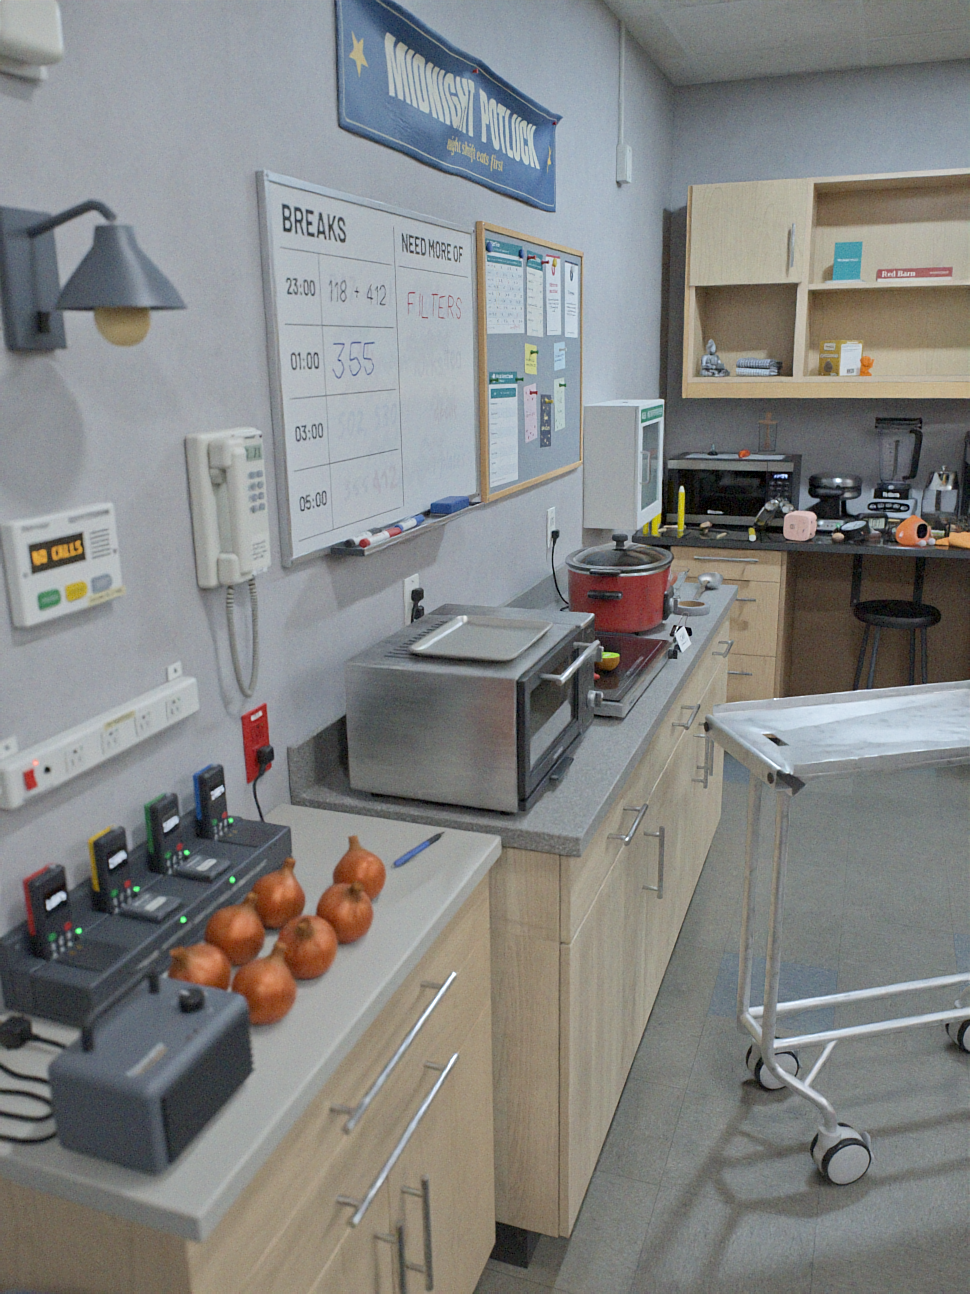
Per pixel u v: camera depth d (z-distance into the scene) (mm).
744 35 3669
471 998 1637
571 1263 1937
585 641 1960
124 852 1335
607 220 3516
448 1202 1608
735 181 4379
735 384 4280
